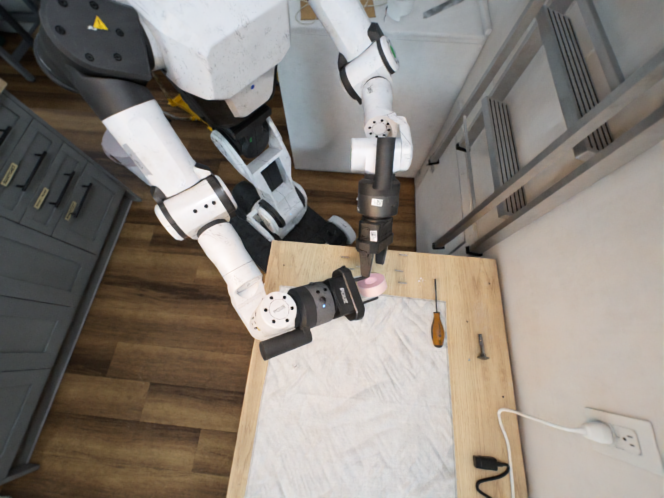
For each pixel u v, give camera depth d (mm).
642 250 452
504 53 703
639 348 444
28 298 1203
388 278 816
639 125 412
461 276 817
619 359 473
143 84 438
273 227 1105
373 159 534
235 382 1438
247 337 1519
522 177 579
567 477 553
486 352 741
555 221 639
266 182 968
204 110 589
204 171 514
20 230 1150
